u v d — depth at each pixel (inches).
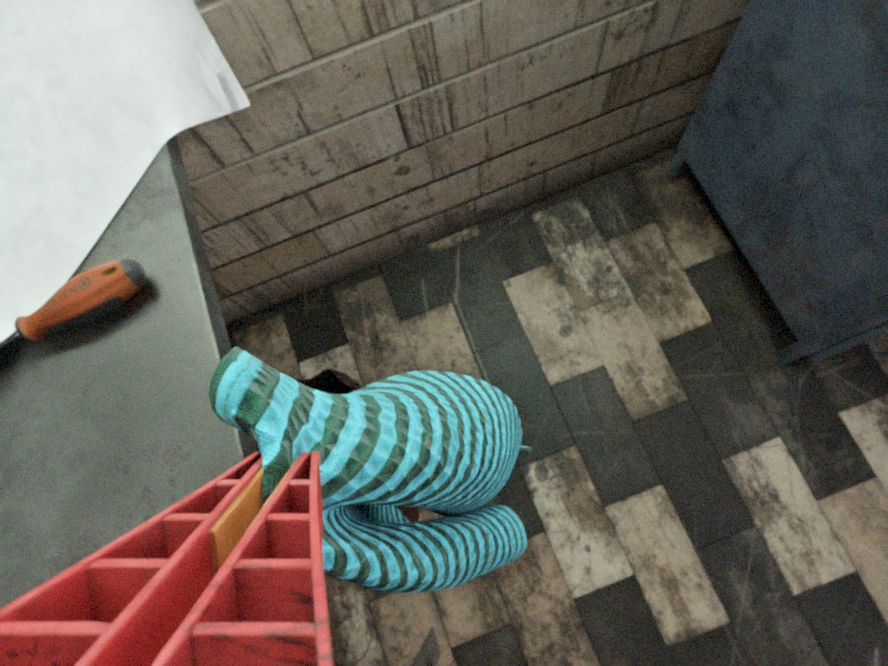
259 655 2.84
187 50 17.27
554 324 54.24
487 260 57.04
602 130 50.14
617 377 52.05
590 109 46.35
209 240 43.58
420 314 56.09
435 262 57.62
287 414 5.38
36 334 12.50
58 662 2.87
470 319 55.35
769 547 46.48
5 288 13.54
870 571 45.17
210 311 13.03
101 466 12.03
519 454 50.96
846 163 34.79
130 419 12.28
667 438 49.95
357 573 6.51
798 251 42.26
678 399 50.85
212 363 12.47
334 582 49.44
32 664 2.87
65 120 15.00
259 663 2.85
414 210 50.89
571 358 53.06
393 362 54.90
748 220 46.83
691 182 57.11
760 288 53.06
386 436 6.90
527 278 55.97
